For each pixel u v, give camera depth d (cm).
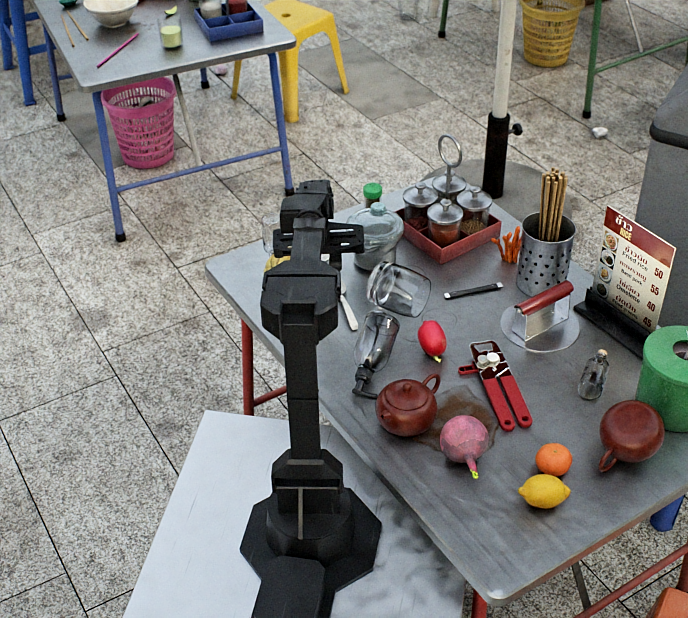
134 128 305.3
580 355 165.8
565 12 346.4
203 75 350.5
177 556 146.6
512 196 277.1
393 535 149.3
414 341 169.0
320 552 140.8
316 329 122.3
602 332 170.2
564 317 172.8
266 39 263.7
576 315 173.8
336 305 122.2
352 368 164.0
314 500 140.4
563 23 350.8
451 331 170.9
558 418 154.5
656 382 147.9
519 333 168.9
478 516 139.9
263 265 186.1
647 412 143.5
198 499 155.1
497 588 130.5
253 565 144.2
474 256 187.5
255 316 174.6
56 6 284.3
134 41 264.2
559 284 169.1
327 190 151.6
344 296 178.7
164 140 308.1
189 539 149.0
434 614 138.4
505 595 129.8
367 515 151.2
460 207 185.7
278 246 160.3
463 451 143.4
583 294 178.3
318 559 141.4
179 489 156.7
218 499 155.0
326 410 157.4
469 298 177.8
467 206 185.8
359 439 151.7
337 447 163.3
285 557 139.9
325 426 167.0
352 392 158.9
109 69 251.3
